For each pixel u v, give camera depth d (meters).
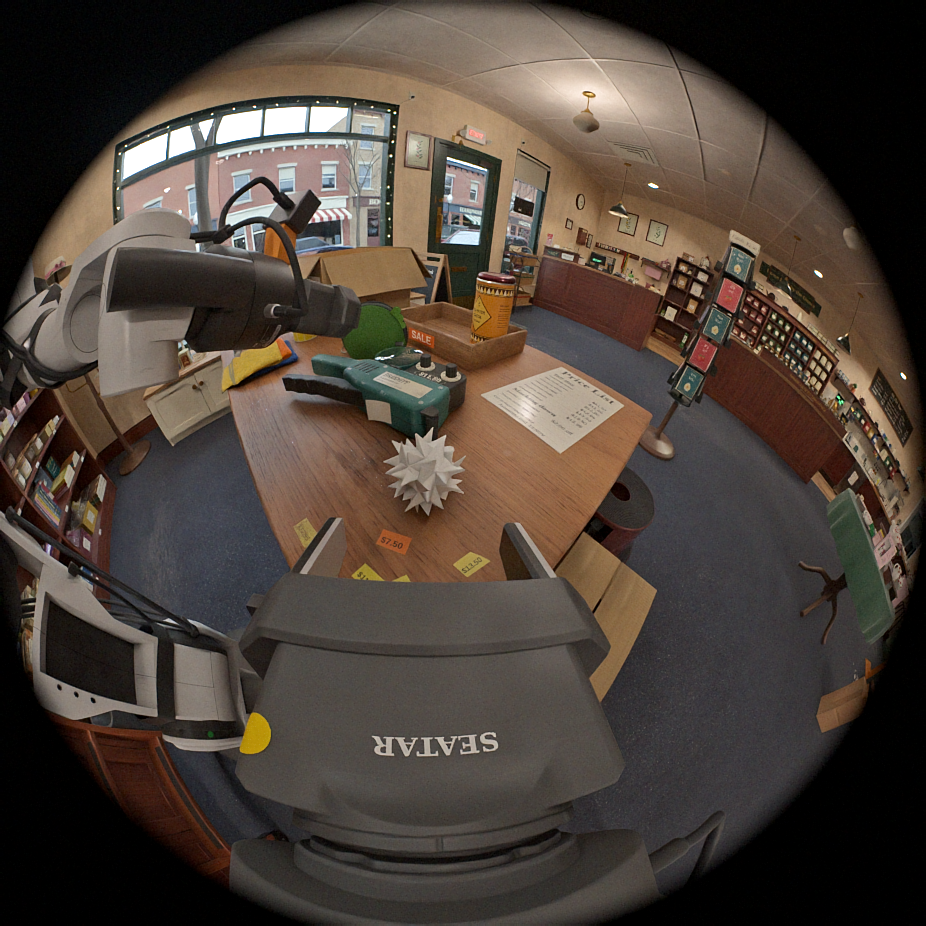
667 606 0.903
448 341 0.414
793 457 1.827
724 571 0.998
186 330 0.108
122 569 0.687
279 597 0.063
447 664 0.055
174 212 0.057
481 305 0.410
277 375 0.389
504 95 0.954
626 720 0.600
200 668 0.200
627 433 0.349
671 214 2.671
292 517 0.219
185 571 0.812
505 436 0.316
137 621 0.169
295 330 0.204
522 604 0.071
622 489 0.915
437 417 0.268
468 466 0.279
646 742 0.519
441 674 0.052
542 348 2.631
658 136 0.800
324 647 0.054
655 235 3.202
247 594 0.826
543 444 0.312
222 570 0.865
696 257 2.861
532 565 0.106
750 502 1.375
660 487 1.398
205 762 0.318
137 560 0.755
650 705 0.623
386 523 0.226
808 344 1.698
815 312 1.309
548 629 0.062
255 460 0.260
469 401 0.360
